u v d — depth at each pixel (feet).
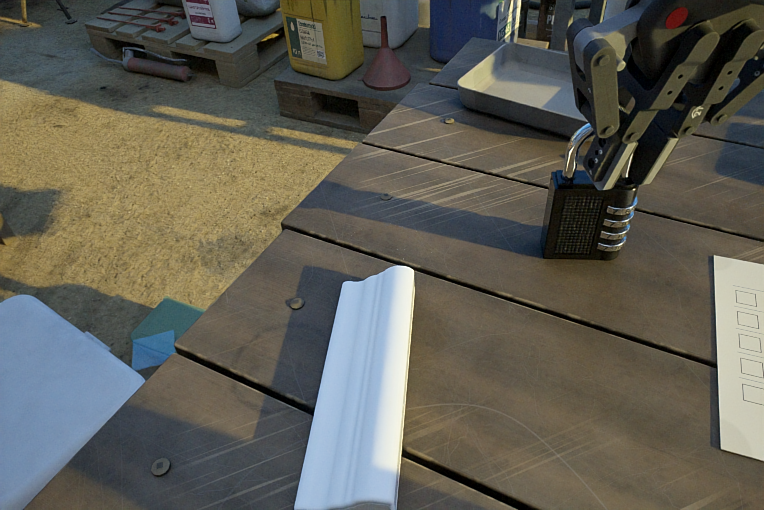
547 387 1.066
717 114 1.036
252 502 0.938
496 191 1.499
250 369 1.127
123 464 0.997
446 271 1.296
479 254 1.331
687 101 1.008
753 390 1.037
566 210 1.216
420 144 1.680
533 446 0.983
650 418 1.011
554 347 1.131
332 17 6.035
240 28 7.543
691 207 1.419
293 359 1.140
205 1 7.102
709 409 1.018
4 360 3.021
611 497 0.915
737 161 1.547
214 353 1.160
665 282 1.241
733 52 0.897
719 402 1.022
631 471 0.944
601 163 1.079
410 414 1.039
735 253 1.294
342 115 6.765
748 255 1.288
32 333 3.147
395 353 1.046
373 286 1.211
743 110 1.733
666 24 0.844
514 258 1.316
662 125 1.075
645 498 0.911
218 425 1.044
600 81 0.891
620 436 0.989
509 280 1.267
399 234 1.395
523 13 7.794
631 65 0.988
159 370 1.139
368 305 1.175
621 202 1.184
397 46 7.030
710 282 1.235
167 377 1.126
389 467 0.893
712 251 1.302
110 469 0.992
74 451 2.650
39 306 3.295
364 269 1.314
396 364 1.030
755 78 0.993
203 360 1.158
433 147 1.665
